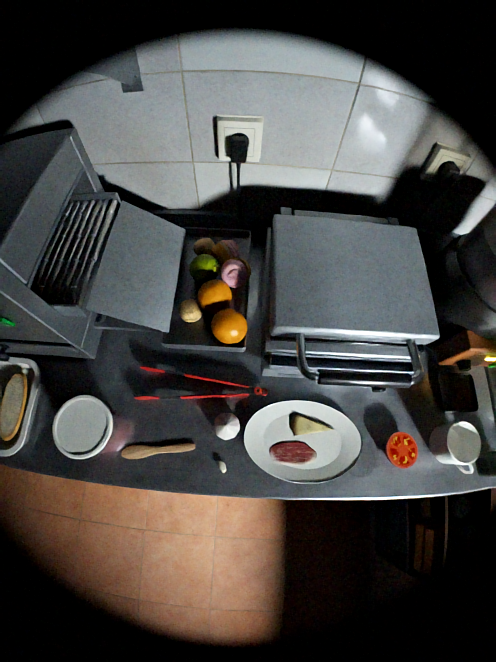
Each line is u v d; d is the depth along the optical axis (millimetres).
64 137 404
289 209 560
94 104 432
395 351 508
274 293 466
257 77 393
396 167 521
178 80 401
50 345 494
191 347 530
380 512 1117
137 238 540
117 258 503
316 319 450
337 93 404
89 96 415
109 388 578
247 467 521
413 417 557
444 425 510
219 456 529
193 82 404
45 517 1212
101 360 602
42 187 371
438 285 501
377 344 502
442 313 506
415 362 432
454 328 498
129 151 529
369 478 512
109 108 442
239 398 572
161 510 1250
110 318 643
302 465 515
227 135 476
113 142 509
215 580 1132
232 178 586
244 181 592
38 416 551
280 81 397
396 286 471
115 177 589
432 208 605
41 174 366
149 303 516
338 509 1254
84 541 1180
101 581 1108
